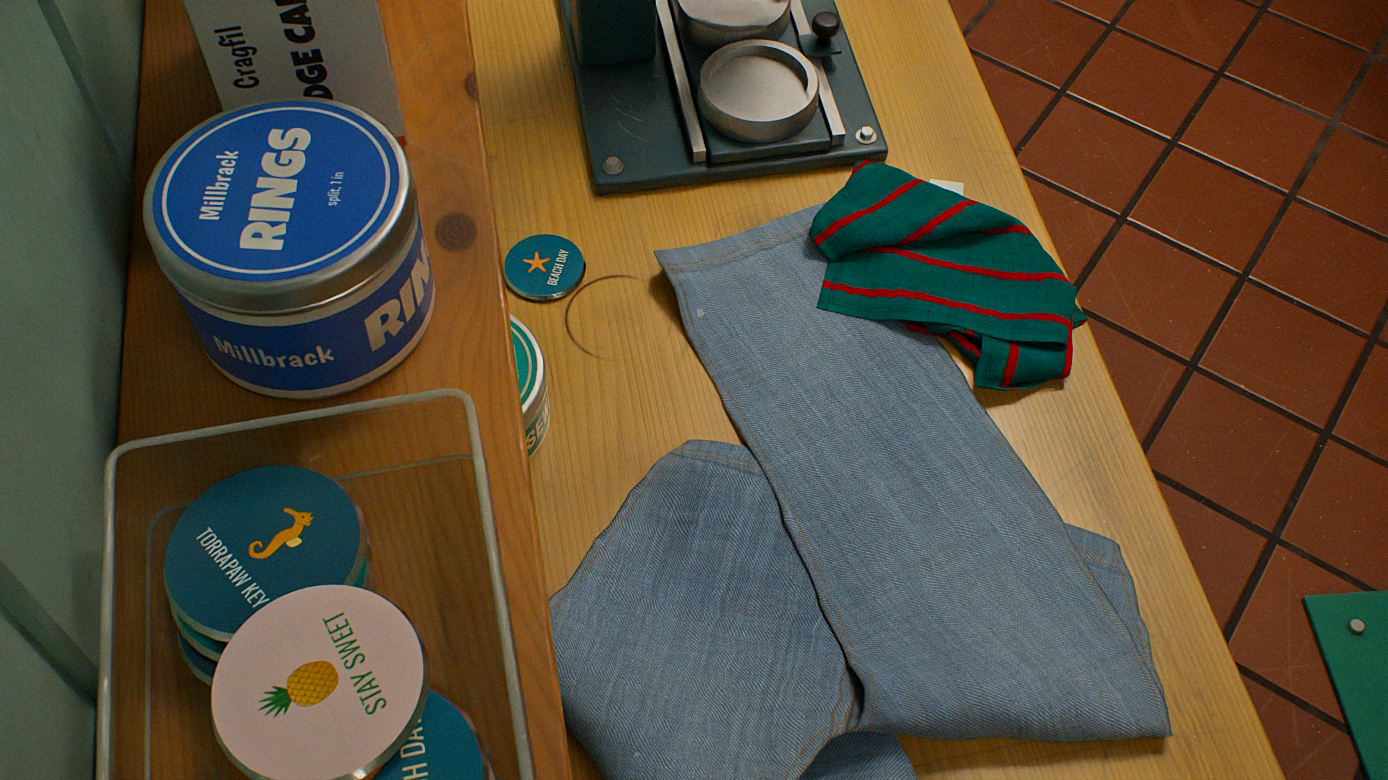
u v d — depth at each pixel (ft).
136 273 1.539
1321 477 6.120
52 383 1.281
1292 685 5.551
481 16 3.565
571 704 2.397
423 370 1.473
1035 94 7.478
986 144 3.344
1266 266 6.816
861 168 3.191
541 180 3.241
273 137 1.394
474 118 1.691
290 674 1.169
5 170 1.237
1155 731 2.453
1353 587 5.811
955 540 2.694
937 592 2.626
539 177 3.247
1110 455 2.840
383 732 1.142
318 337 1.358
